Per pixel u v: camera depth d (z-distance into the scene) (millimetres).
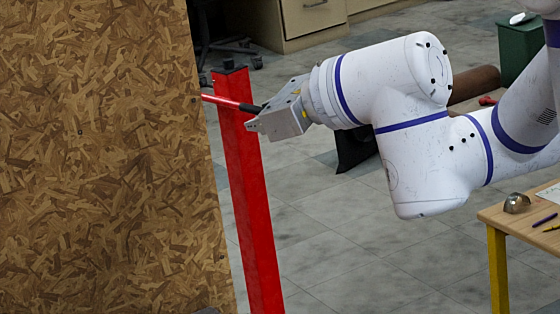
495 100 4989
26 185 1750
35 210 1768
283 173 4727
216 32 6656
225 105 2782
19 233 1765
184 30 1816
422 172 1521
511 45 5102
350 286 3809
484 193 4308
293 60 6048
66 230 1804
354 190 4486
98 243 1838
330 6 6188
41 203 1770
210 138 5190
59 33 1714
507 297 3120
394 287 3764
